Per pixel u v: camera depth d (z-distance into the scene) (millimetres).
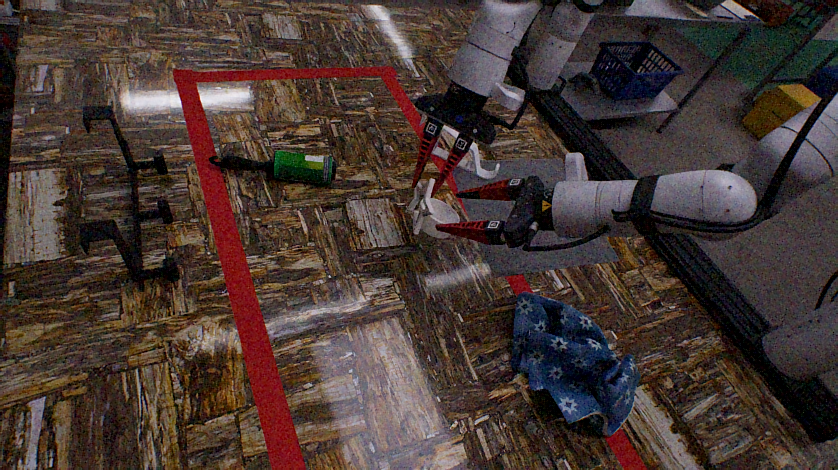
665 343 803
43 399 509
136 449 503
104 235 512
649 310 844
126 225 671
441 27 1350
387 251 769
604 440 657
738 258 2476
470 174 954
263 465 525
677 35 4552
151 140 786
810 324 740
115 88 841
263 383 582
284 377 594
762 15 5607
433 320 708
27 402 504
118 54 902
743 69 4432
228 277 662
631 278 885
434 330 697
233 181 776
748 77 4326
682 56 4213
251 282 666
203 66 948
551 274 836
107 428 508
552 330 742
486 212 893
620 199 504
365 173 874
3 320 549
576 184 544
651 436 681
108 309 589
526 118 1154
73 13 945
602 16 1920
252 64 996
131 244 655
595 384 667
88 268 616
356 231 779
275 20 1133
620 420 669
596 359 657
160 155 715
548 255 863
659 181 484
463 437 606
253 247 705
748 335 829
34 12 914
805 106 3228
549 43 1110
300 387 591
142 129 796
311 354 623
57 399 513
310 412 575
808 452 737
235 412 552
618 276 879
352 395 602
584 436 652
